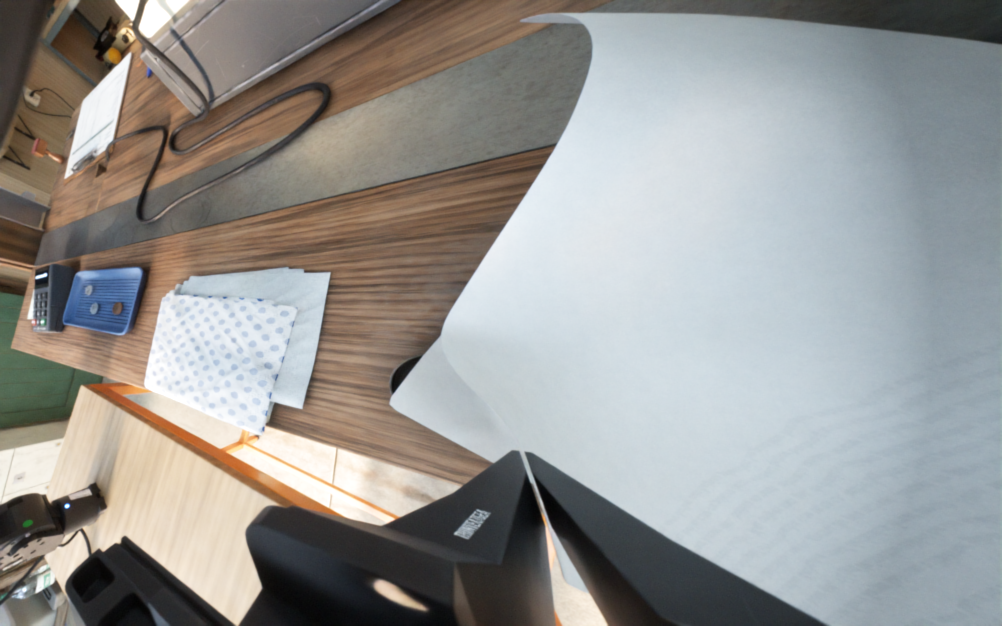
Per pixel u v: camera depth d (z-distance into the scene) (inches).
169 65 10.65
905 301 2.48
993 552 2.63
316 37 10.39
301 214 9.82
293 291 9.07
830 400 2.99
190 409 56.59
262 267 10.36
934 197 2.22
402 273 7.53
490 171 6.83
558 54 6.51
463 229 6.92
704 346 3.41
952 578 2.75
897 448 2.83
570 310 4.02
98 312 16.78
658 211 3.00
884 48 2.35
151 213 15.75
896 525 2.91
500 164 6.74
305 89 10.78
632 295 3.55
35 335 22.51
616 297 3.65
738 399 3.40
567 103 6.24
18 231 25.13
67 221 23.62
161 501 13.85
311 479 35.40
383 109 8.79
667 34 2.85
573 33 6.43
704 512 3.63
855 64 2.34
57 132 66.58
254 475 12.23
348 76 9.90
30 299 24.98
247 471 12.47
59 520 14.78
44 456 57.18
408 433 6.75
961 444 2.61
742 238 2.80
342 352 8.05
